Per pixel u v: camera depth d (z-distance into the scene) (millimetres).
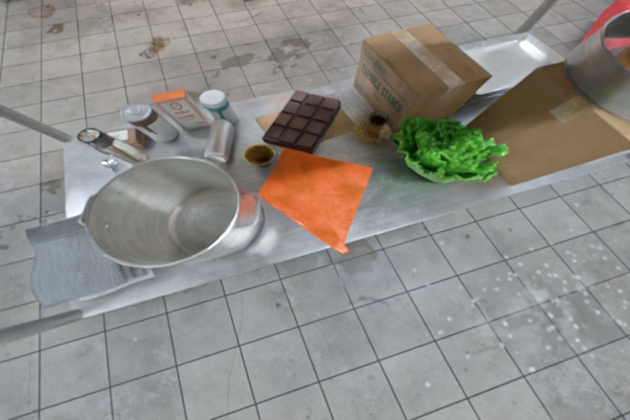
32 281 397
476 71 507
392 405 564
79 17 1154
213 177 492
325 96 696
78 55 1046
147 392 572
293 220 544
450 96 529
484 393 574
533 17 671
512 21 1153
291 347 610
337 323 632
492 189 578
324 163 604
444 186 580
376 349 609
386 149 623
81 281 396
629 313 644
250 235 460
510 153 540
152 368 591
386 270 687
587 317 640
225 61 1034
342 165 602
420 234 730
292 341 615
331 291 664
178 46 1072
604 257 704
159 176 434
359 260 698
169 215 534
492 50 684
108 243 350
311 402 566
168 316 638
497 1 1219
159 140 615
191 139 634
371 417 555
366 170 596
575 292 665
